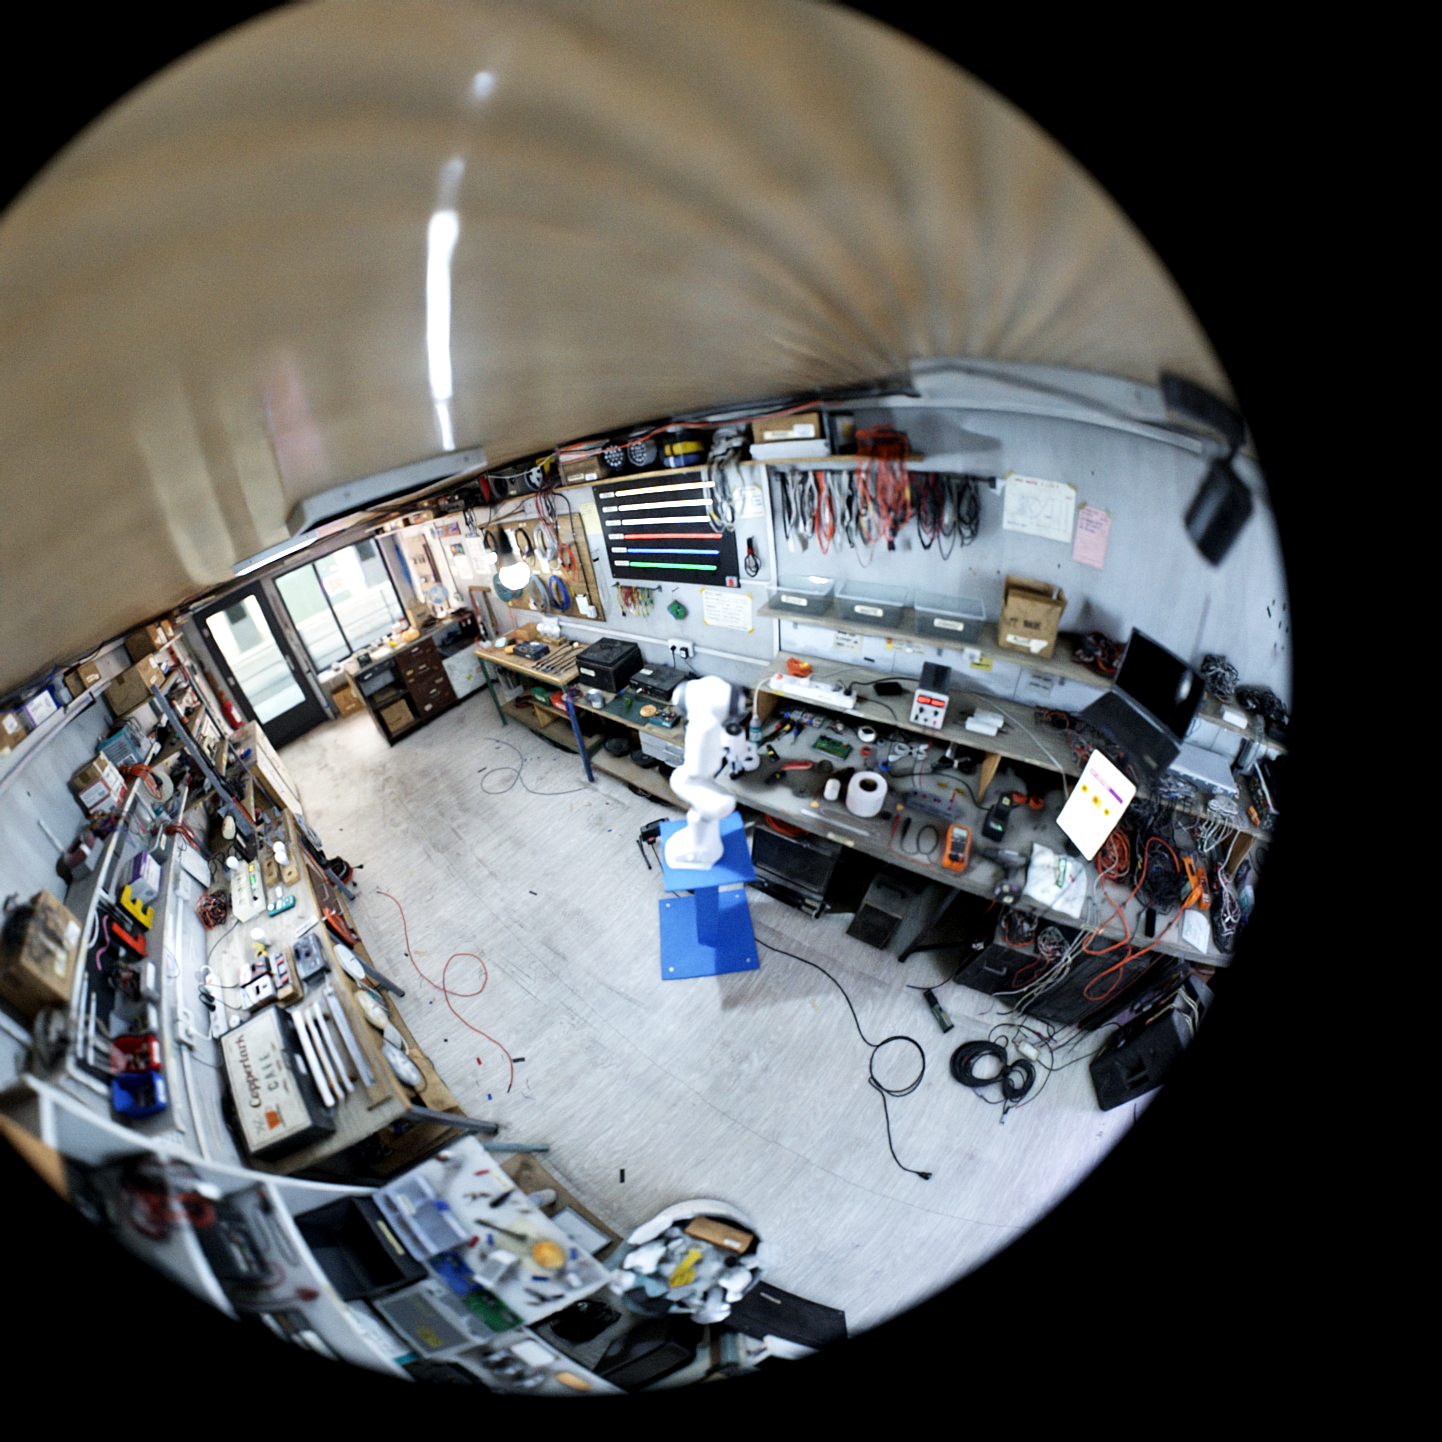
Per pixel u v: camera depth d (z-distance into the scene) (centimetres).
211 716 249.9
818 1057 108.5
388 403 41.4
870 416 114.8
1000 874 84.8
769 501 166.1
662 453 177.7
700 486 188.3
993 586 105.8
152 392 14.2
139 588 79.5
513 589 354.5
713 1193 69.4
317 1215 33.9
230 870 169.1
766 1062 115.8
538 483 246.9
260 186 5.4
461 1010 171.4
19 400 5.1
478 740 400.5
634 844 249.3
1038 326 16.2
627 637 289.8
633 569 252.0
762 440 132.3
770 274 22.5
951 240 9.8
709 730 117.4
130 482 23.3
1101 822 55.5
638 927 197.6
